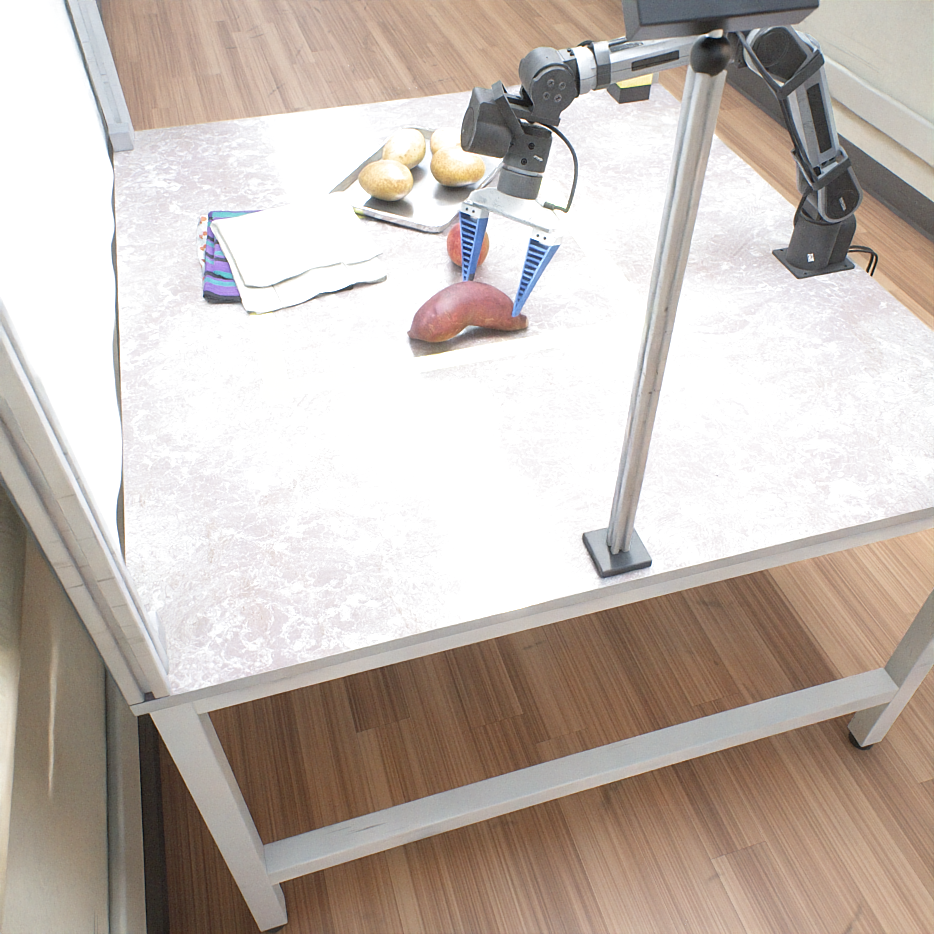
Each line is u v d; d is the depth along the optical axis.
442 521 1.019
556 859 1.457
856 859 1.459
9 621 0.771
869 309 1.308
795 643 1.748
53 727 1.067
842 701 1.414
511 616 0.941
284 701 1.660
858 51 2.927
